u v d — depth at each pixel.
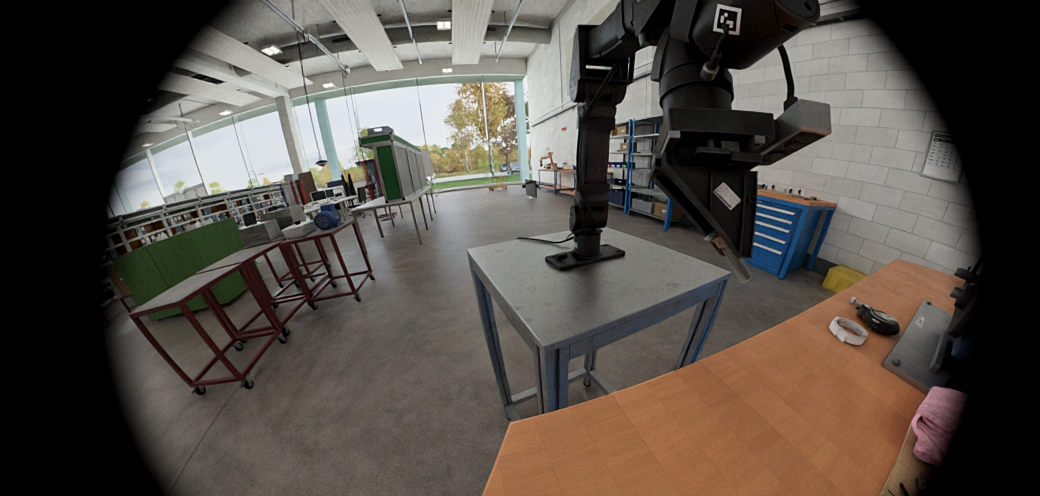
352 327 1.802
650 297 0.423
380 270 2.868
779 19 0.077
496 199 7.821
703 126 0.133
